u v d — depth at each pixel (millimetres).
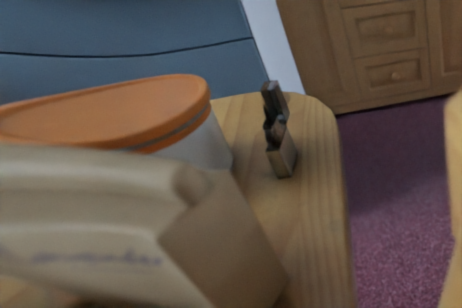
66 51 706
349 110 1741
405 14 1554
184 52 750
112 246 159
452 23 1638
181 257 157
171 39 728
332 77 1614
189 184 153
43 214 161
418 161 1481
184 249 158
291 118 409
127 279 178
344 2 1442
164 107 276
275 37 1036
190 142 281
